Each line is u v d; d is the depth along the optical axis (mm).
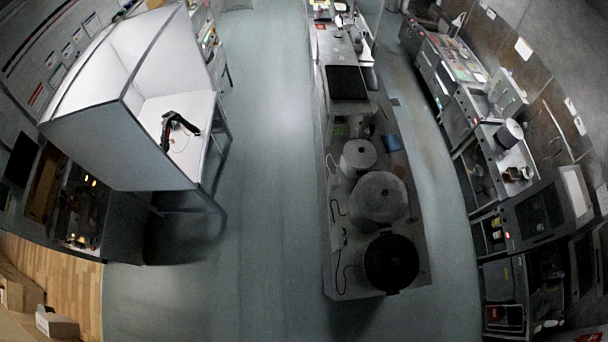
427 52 3031
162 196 2521
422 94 3343
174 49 1666
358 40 2292
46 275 1782
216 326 1861
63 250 1405
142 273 2063
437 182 2616
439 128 3020
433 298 1965
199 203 2493
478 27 2407
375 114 2013
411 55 3561
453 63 2580
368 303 1994
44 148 1280
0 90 625
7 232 1912
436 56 2810
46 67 1158
